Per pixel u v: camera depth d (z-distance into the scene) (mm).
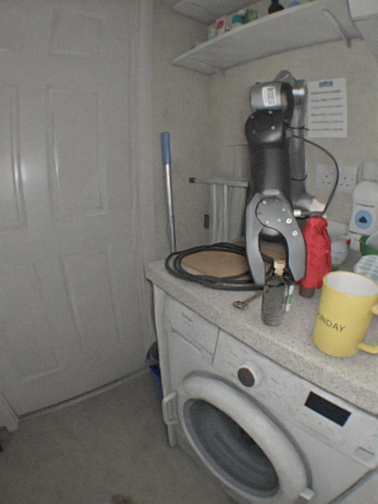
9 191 757
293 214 315
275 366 382
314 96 743
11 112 693
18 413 876
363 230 636
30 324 891
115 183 1019
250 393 421
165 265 579
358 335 256
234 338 457
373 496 199
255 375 391
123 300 1165
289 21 552
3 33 564
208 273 538
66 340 1007
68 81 786
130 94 929
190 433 626
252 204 335
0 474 538
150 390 1180
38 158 797
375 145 625
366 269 329
